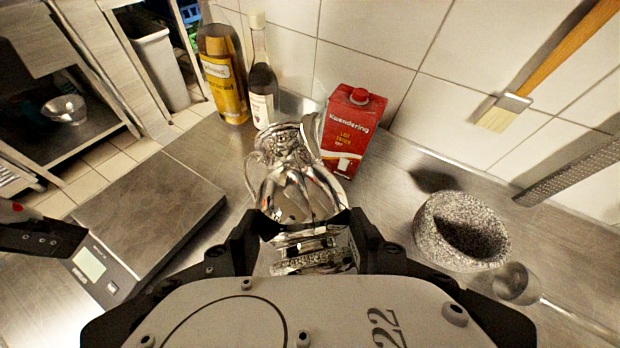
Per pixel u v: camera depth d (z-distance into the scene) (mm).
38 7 990
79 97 1498
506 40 288
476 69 325
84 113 1473
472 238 379
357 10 358
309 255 125
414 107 415
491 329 71
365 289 68
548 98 304
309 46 448
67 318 314
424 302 63
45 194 1384
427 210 348
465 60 325
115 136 1709
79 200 1372
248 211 139
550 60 257
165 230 356
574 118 303
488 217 354
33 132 1430
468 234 385
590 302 363
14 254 361
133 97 1429
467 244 379
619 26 235
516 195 383
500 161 396
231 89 487
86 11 1070
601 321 347
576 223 379
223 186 460
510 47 290
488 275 380
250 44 529
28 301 324
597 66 261
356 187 476
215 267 91
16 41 984
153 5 1661
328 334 52
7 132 1418
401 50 362
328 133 410
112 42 1209
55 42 1086
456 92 360
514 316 75
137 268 320
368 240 110
